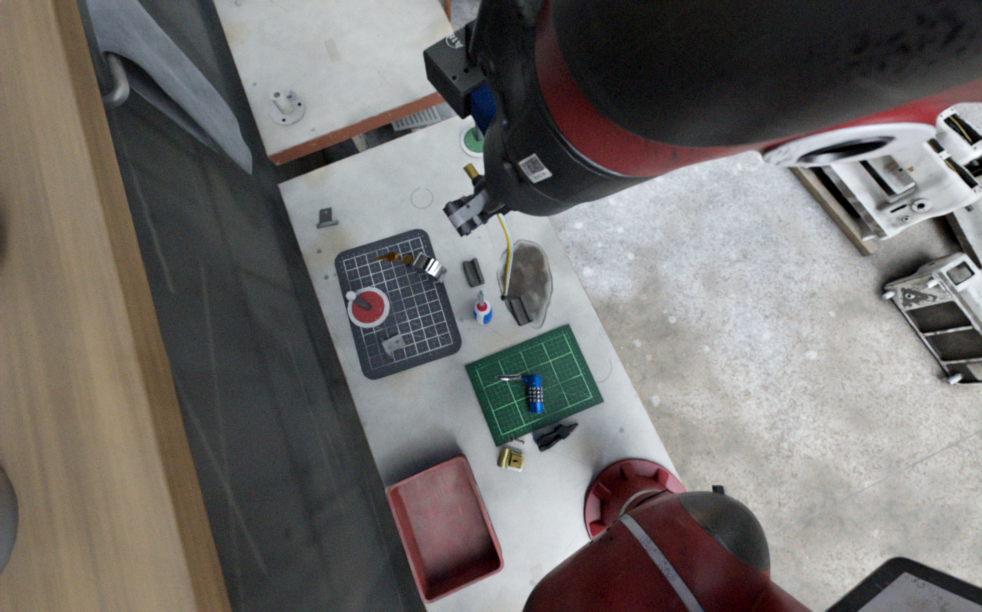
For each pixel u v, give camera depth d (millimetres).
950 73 61
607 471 718
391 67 924
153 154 514
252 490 432
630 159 124
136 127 502
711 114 83
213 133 537
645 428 743
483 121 239
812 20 59
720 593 347
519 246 824
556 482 725
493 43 152
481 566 676
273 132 891
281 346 635
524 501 718
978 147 1365
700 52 72
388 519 765
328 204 851
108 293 166
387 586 646
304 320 772
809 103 72
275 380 574
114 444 152
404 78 917
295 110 895
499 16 138
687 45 73
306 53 935
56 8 201
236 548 378
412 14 956
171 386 172
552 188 174
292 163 1182
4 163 179
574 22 93
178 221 506
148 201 465
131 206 433
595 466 730
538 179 173
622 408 751
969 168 1584
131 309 168
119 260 173
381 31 946
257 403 508
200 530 156
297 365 662
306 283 869
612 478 715
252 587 377
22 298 166
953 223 1577
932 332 1499
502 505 718
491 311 723
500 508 717
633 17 78
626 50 84
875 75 63
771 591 370
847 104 70
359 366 775
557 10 99
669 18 72
